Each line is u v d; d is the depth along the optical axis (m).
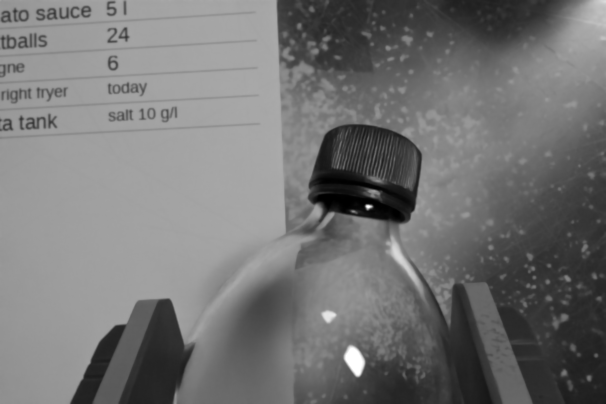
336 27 0.234
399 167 0.148
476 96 0.228
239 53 0.233
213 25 0.234
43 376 0.227
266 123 0.230
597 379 0.216
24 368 0.228
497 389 0.098
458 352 0.125
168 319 0.128
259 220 0.227
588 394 0.216
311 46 0.234
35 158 0.234
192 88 0.233
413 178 0.152
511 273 0.221
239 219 0.227
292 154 0.231
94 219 0.231
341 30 0.234
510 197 0.224
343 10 0.234
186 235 0.228
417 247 0.225
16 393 0.227
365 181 0.144
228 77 0.232
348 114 0.230
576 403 0.216
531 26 0.229
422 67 0.230
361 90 0.231
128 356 0.112
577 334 0.218
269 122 0.230
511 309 0.120
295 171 0.230
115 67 0.235
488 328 0.110
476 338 0.108
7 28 0.240
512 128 0.226
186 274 0.227
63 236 0.231
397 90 0.230
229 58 0.233
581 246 0.221
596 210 0.221
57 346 0.228
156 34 0.235
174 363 0.130
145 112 0.233
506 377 0.100
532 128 0.225
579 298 0.219
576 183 0.223
